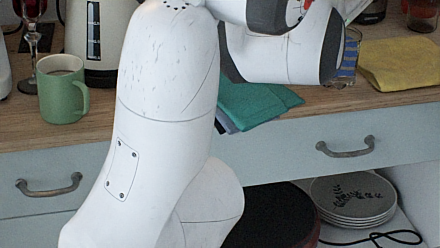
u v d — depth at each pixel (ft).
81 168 5.372
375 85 5.724
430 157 5.997
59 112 5.232
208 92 3.278
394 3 6.817
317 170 5.814
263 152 5.640
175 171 3.402
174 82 3.182
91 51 5.573
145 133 3.309
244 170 5.671
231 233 6.627
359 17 6.447
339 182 7.419
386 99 5.632
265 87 5.587
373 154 5.864
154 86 3.195
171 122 3.270
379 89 5.686
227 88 5.553
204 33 3.165
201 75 3.212
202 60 3.188
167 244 3.592
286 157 5.703
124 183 3.444
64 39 5.751
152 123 3.275
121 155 3.424
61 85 5.143
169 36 3.120
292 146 5.673
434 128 5.885
